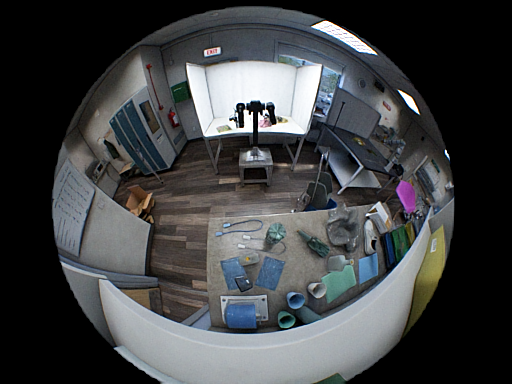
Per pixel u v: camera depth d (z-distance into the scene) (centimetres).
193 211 162.0
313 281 42.8
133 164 172.4
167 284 105.8
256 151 140.5
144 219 153.2
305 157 223.4
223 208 164.3
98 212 43.3
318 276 43.7
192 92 75.3
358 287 36.1
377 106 107.5
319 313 33.3
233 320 25.6
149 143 132.6
